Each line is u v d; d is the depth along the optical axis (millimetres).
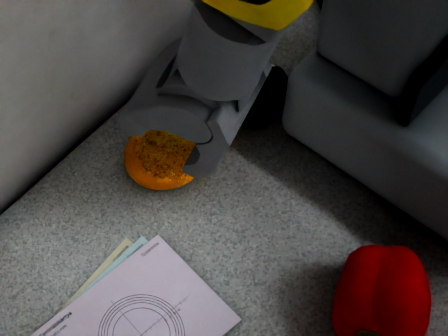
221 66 579
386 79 682
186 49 601
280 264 739
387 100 701
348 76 719
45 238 787
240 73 585
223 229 765
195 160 702
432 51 656
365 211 754
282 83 781
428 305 656
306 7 503
